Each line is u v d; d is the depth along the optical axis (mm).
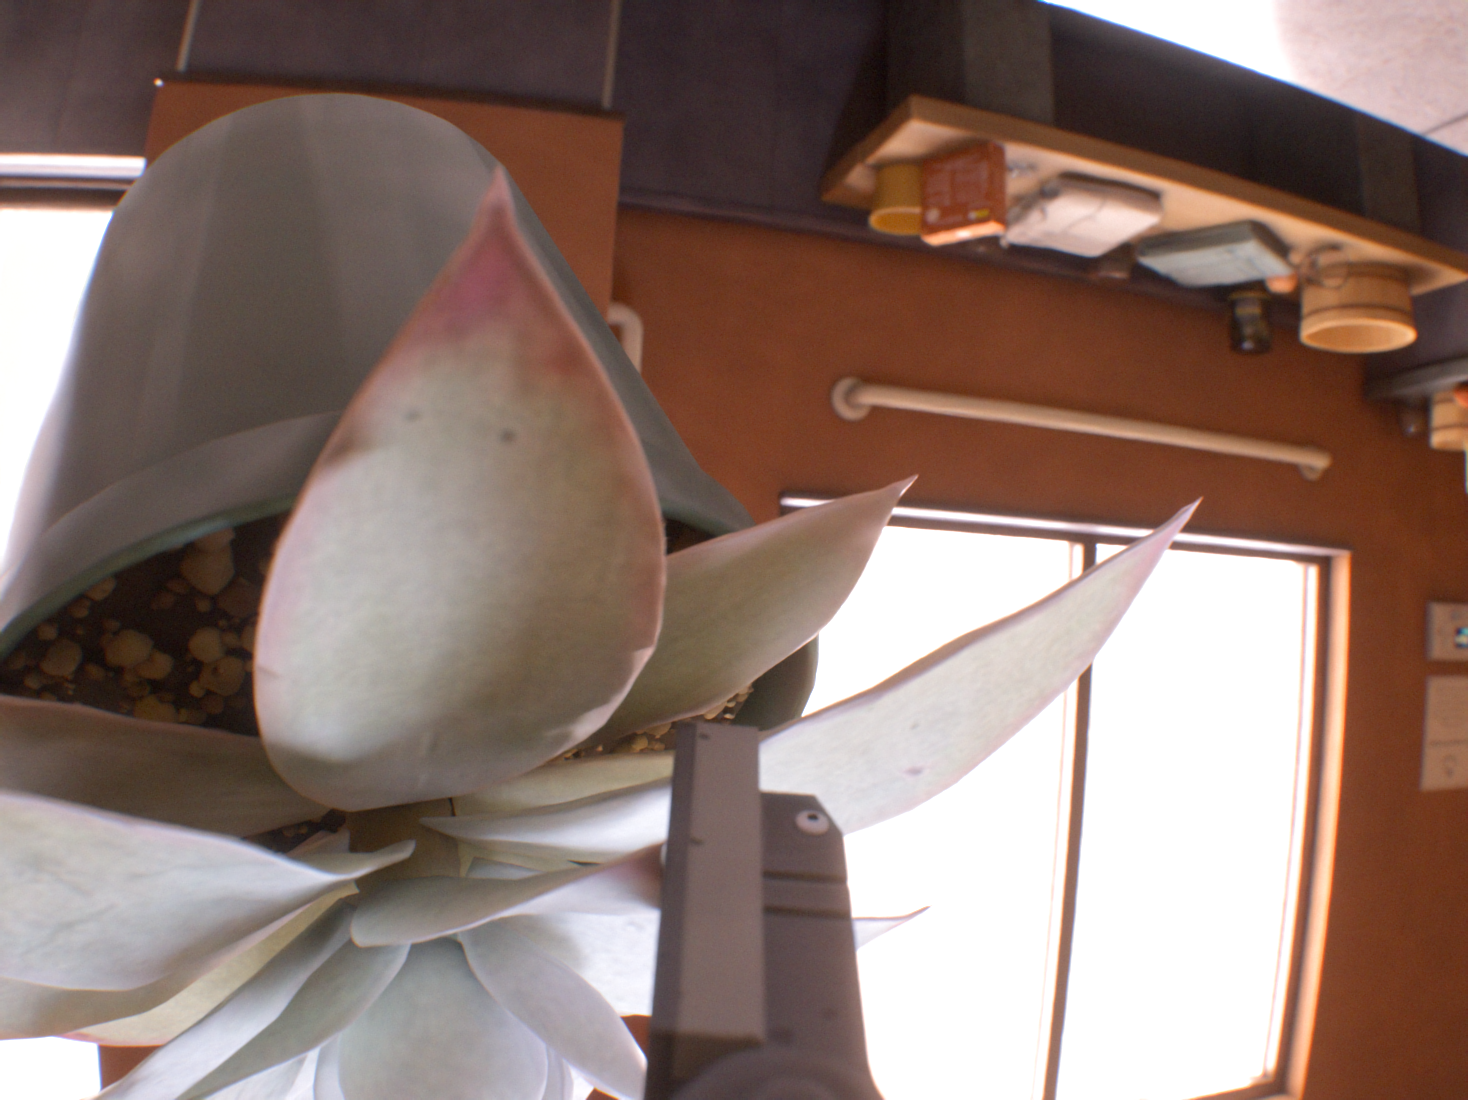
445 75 1523
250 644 106
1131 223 1756
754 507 1910
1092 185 1695
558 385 69
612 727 129
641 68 1840
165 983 115
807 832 87
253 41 1446
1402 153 1885
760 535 104
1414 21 482
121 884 78
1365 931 2274
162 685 110
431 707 93
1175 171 1676
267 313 108
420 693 90
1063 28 2044
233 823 115
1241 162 2190
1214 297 2142
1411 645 2329
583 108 1554
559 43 1570
